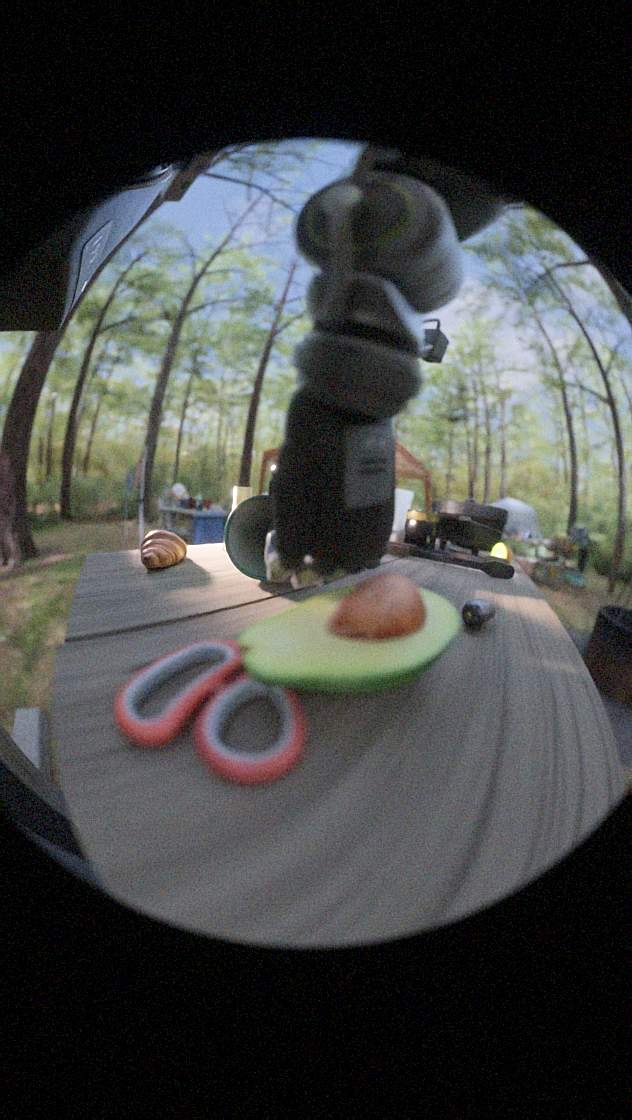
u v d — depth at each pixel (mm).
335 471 104
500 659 111
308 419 94
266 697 90
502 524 456
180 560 299
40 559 1963
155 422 5764
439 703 85
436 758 55
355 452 101
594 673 587
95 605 136
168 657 91
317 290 55
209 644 109
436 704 84
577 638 1113
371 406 84
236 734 67
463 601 219
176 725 58
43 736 275
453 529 504
